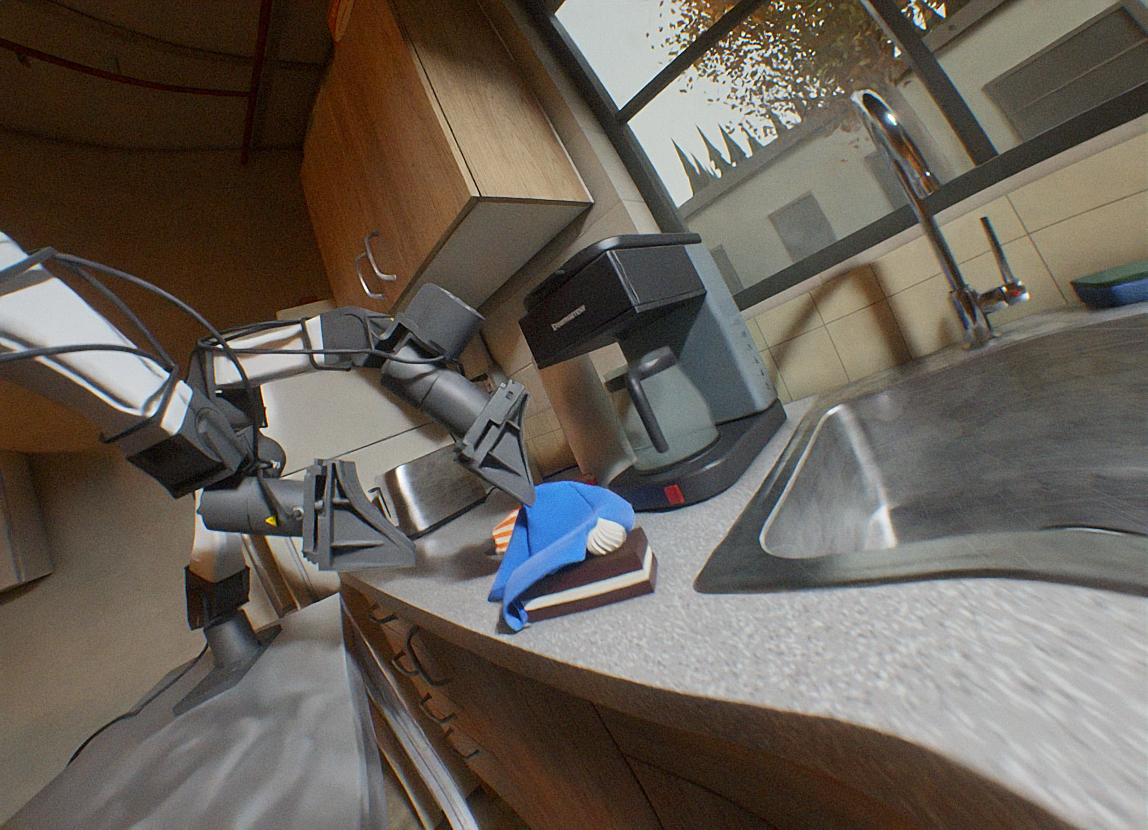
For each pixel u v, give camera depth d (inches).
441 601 18.66
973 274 17.64
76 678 38.59
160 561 46.60
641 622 10.74
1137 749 3.73
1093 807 3.52
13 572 35.86
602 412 30.07
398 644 35.04
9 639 37.34
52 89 49.51
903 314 20.95
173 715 13.55
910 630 5.71
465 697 24.64
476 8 36.80
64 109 51.82
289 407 43.08
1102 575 4.95
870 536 17.85
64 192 52.95
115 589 42.39
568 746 15.62
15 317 6.97
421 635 26.71
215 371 16.69
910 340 20.94
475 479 44.19
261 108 70.42
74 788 11.96
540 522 16.49
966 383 15.99
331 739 8.90
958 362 16.24
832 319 24.10
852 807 6.58
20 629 37.79
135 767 11.22
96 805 10.42
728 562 11.68
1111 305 12.76
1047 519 12.08
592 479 26.70
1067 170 14.26
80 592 40.60
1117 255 13.95
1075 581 5.05
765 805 8.25
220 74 58.63
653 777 11.59
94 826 9.61
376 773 8.82
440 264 33.71
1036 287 15.70
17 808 35.52
